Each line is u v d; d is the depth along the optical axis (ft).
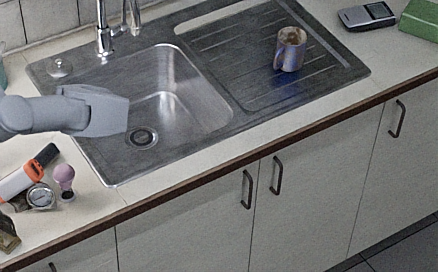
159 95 7.747
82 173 6.393
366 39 7.592
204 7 7.801
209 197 6.809
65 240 5.984
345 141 7.438
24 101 4.729
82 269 6.477
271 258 8.119
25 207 6.154
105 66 7.234
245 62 7.339
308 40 7.572
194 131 7.455
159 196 6.274
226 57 7.373
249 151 6.616
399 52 7.488
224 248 7.487
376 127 7.582
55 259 6.202
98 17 7.038
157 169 6.448
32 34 7.269
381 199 8.620
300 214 7.863
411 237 9.776
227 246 7.493
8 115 4.615
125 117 5.141
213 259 7.505
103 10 6.986
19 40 7.234
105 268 6.644
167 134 7.418
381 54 7.460
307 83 7.188
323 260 8.806
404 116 7.737
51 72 7.093
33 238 5.970
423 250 9.659
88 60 7.244
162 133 7.423
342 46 7.494
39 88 6.980
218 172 6.498
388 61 7.401
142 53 7.379
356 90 7.134
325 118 6.891
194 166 6.484
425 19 7.502
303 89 7.136
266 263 8.129
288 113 6.915
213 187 6.745
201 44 7.478
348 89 7.138
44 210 6.141
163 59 7.534
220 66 7.291
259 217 7.473
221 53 7.407
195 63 7.273
